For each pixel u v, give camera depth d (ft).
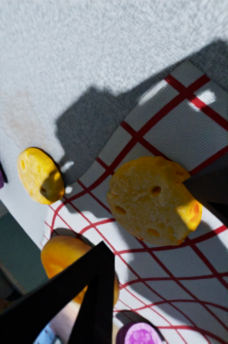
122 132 0.360
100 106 0.370
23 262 3.171
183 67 0.252
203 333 0.487
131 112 0.333
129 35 0.275
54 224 0.703
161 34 0.248
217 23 0.217
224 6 0.215
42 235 0.838
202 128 0.276
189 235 0.376
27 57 0.425
